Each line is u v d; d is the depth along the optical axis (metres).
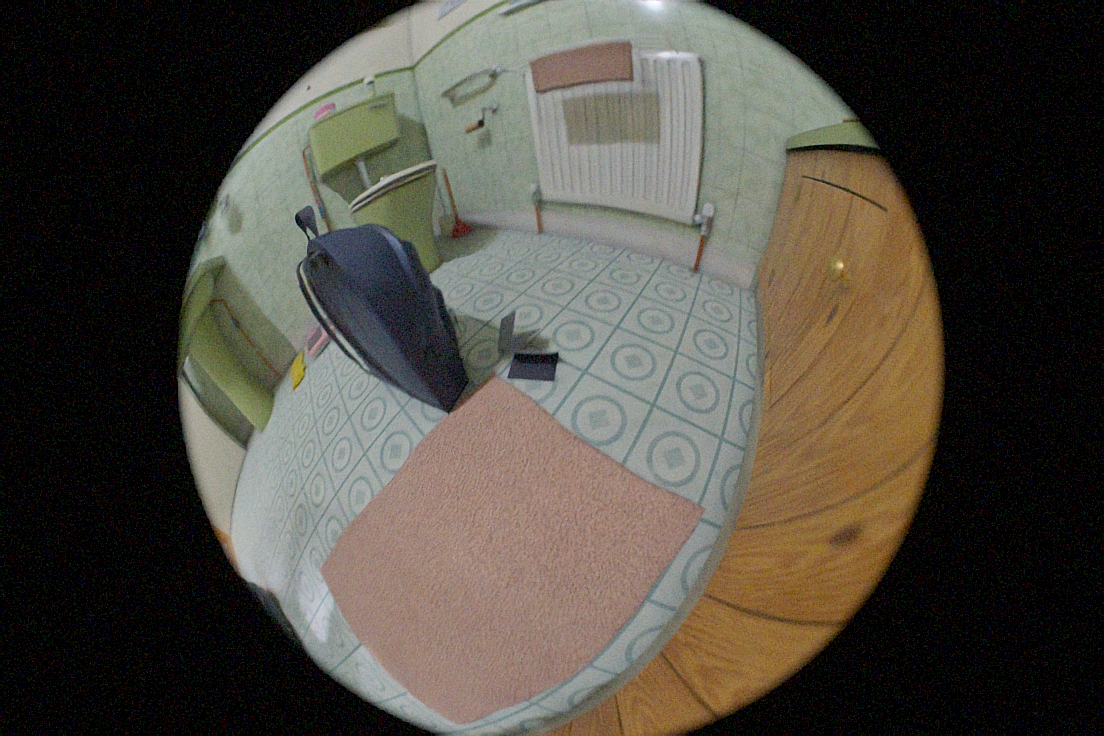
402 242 0.271
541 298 0.636
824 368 0.144
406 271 0.272
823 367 0.146
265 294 0.423
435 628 0.167
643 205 0.621
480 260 0.853
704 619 0.108
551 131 0.555
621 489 0.320
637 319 0.550
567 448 0.371
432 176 0.569
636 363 0.470
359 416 0.445
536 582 0.239
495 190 0.923
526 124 0.581
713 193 0.474
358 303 0.238
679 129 0.361
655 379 0.441
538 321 0.577
